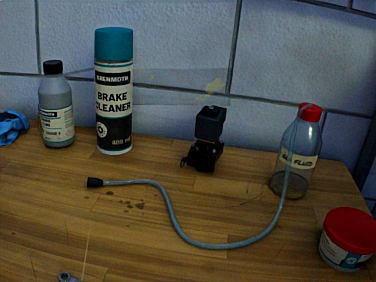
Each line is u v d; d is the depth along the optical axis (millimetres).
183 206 452
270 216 445
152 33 564
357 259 336
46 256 342
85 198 447
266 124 617
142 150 587
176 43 567
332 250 353
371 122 582
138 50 582
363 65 533
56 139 551
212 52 566
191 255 370
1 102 676
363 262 343
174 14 542
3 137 559
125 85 514
